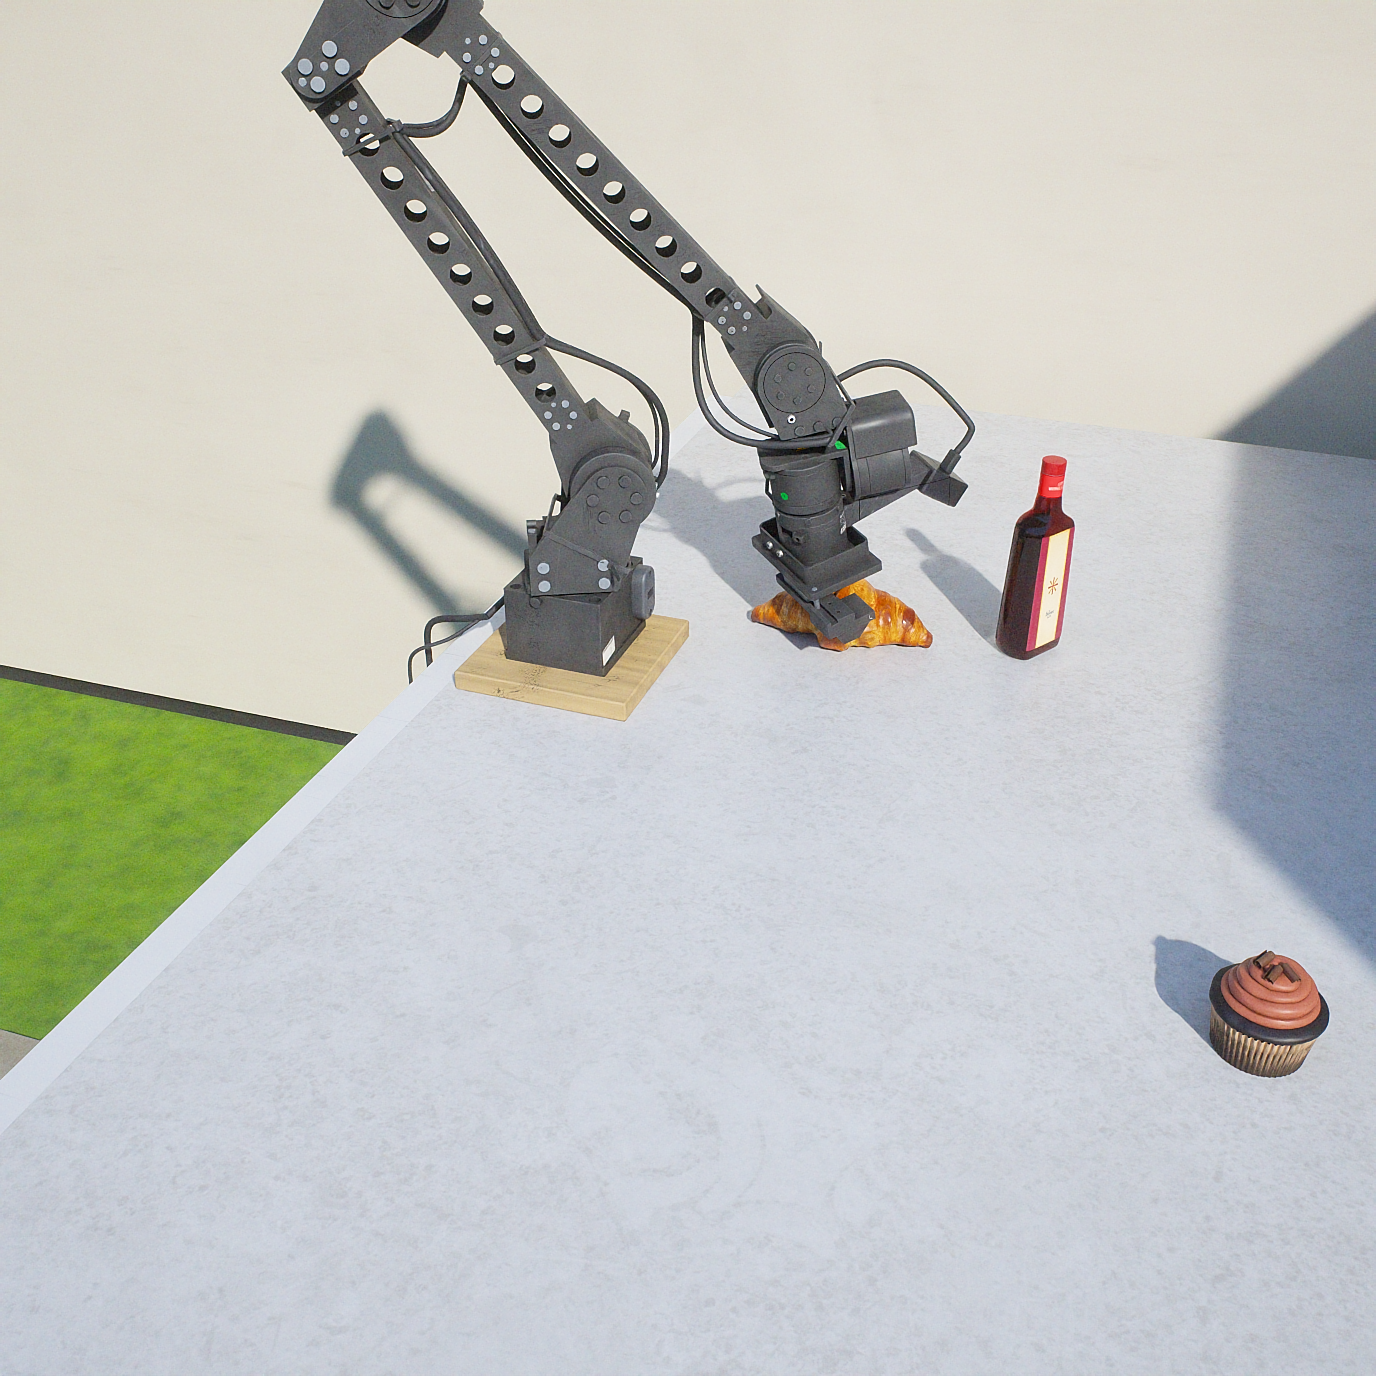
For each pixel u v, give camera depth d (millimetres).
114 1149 773
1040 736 1135
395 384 2124
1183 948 918
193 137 2030
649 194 1043
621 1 1756
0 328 2305
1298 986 806
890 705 1175
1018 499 1544
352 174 1981
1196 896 963
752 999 877
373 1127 788
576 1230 730
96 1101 802
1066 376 1809
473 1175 760
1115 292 1741
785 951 915
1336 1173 762
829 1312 689
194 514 2367
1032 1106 803
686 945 919
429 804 1052
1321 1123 792
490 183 1924
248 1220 734
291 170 2007
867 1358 668
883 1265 712
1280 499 1548
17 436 2406
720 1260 715
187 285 2154
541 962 905
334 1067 826
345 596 2350
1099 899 960
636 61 1786
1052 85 1651
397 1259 714
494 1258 715
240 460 2283
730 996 879
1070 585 1366
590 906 952
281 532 2327
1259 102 1593
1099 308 1756
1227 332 1722
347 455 2213
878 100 1719
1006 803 1056
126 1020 858
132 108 2038
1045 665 1233
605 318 1968
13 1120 794
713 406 1801
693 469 1613
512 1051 838
